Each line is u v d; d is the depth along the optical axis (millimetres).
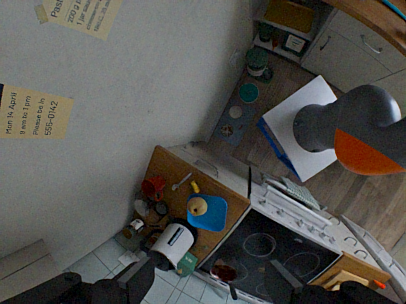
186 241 566
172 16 325
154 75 421
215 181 593
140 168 638
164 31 342
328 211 1143
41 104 175
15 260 146
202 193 603
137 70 353
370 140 181
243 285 602
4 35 62
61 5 109
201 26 456
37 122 181
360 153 208
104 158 407
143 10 246
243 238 570
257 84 1265
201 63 622
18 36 83
